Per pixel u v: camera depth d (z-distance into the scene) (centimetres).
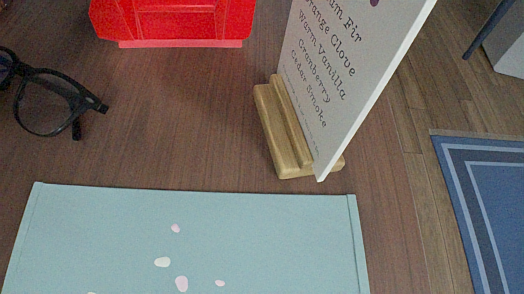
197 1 24.2
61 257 16.5
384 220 20.0
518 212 124.1
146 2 23.8
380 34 11.2
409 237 19.4
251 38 28.7
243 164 21.4
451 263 109.9
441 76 168.9
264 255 17.8
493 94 166.3
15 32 27.1
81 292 15.6
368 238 19.2
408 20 9.6
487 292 103.8
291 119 21.0
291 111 21.4
